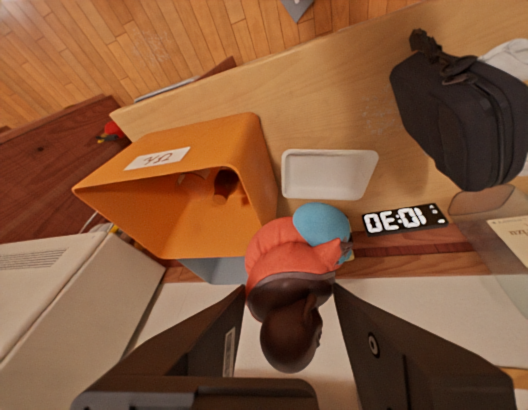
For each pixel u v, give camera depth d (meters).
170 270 0.634
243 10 0.840
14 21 0.940
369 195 0.437
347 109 0.308
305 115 0.321
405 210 0.447
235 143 0.236
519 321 0.342
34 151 0.808
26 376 0.325
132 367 0.053
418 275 0.426
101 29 0.932
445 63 0.169
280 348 0.092
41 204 0.807
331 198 0.422
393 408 0.060
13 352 0.316
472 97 0.142
